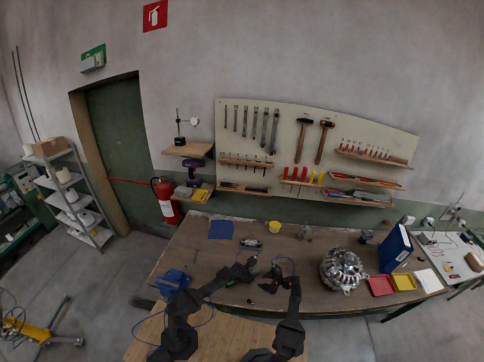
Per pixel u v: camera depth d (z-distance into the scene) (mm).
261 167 1050
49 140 924
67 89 853
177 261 928
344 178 915
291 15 560
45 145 881
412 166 874
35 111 981
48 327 630
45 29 496
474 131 566
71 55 685
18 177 1104
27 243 1319
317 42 620
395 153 833
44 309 776
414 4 328
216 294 771
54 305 871
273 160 1011
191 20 616
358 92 721
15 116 1032
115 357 740
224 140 981
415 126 726
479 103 451
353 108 777
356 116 798
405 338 863
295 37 626
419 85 585
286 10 547
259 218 1340
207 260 964
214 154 1075
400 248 737
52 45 601
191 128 991
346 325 1158
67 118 1017
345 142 871
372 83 672
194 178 1130
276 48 675
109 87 1033
